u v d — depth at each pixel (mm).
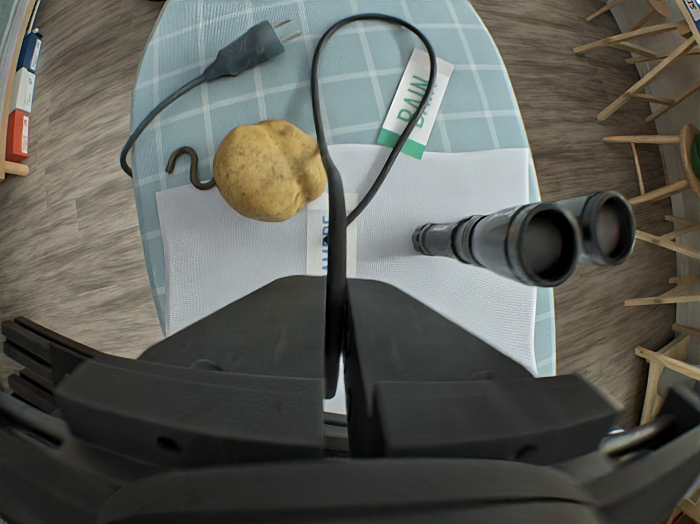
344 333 107
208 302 280
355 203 279
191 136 269
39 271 1059
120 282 1092
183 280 277
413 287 290
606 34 1136
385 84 276
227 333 67
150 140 266
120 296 1096
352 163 279
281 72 270
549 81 1136
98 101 1029
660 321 1264
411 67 275
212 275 279
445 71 276
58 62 985
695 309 1118
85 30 984
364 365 60
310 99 274
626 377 1268
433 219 287
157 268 276
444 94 280
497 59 280
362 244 285
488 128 285
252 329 70
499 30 1108
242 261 280
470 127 283
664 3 689
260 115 272
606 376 1253
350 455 65
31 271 1055
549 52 1127
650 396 1141
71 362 230
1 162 807
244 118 271
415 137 280
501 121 285
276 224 279
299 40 268
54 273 1067
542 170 1159
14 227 1032
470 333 76
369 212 283
